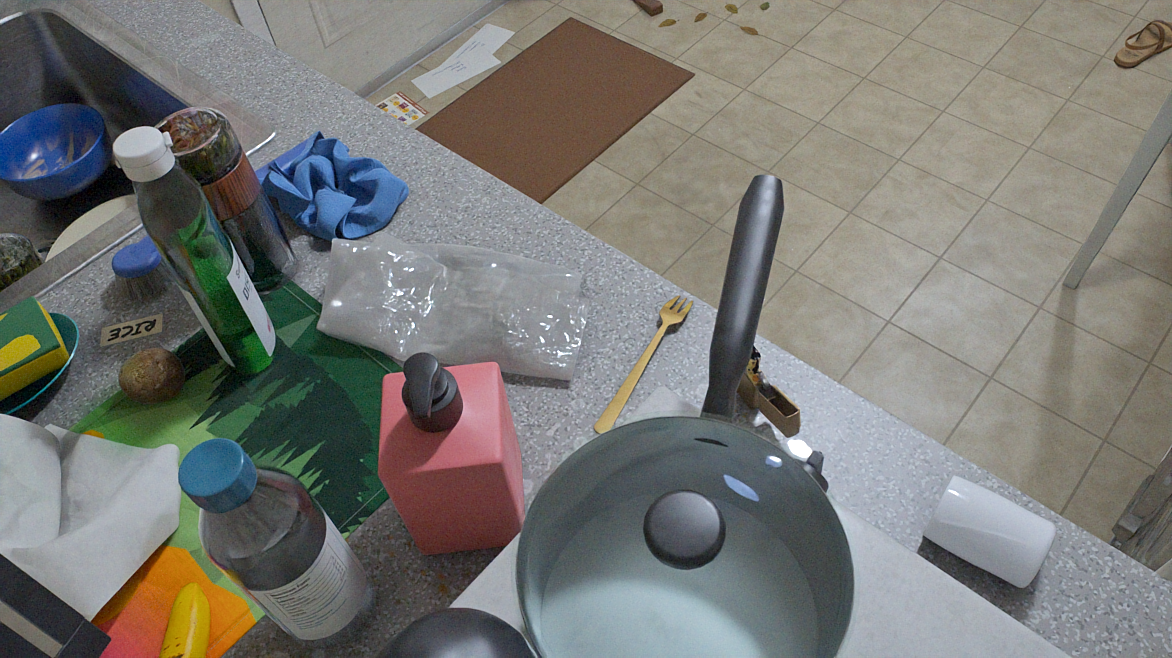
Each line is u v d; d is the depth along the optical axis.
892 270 1.913
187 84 0.984
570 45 2.481
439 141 2.270
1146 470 1.588
